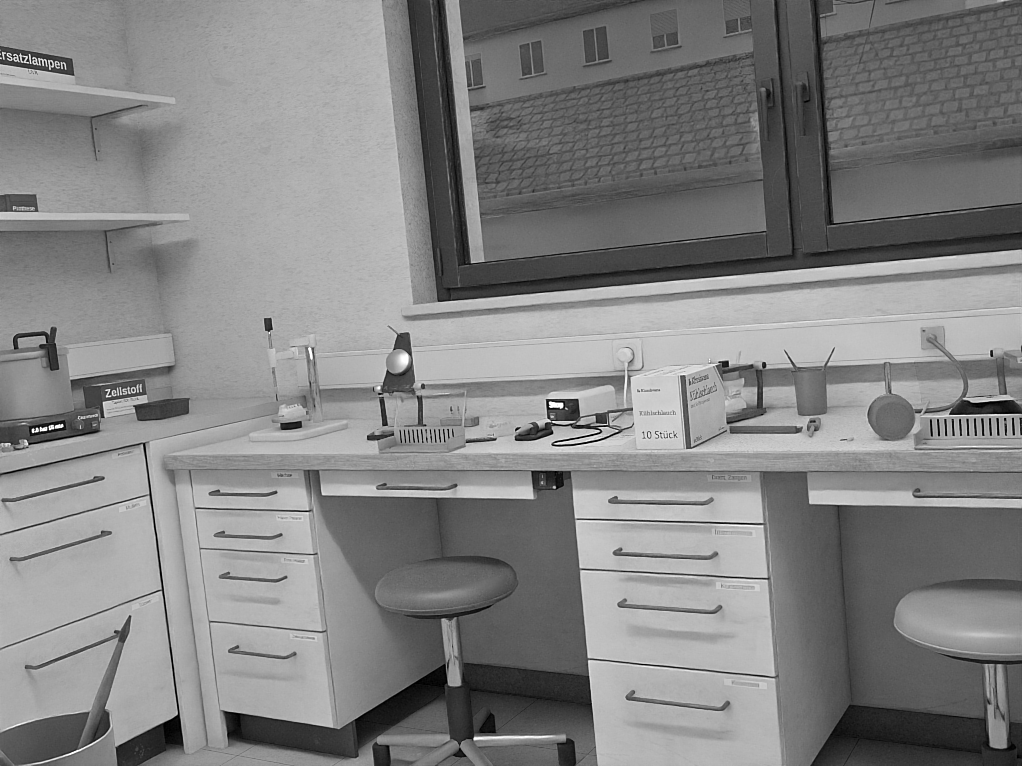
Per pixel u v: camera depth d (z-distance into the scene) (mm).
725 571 2213
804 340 2606
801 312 2653
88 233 3502
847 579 2648
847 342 2556
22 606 2606
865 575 2625
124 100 3312
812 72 2668
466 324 3136
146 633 2917
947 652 1938
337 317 3366
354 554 2898
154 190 3686
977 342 2416
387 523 3025
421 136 3278
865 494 2048
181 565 3002
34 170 3342
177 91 3577
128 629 641
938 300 2494
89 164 3515
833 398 2641
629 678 2355
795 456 2078
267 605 2864
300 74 3317
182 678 2991
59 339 3397
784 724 2222
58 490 2655
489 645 3201
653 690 2329
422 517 3167
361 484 2648
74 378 3377
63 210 3425
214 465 2850
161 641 2959
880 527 2593
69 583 2719
